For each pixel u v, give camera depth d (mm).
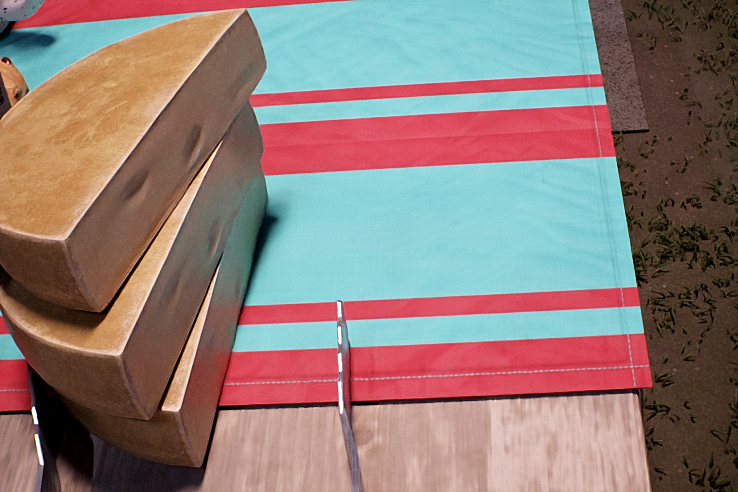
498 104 534
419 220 483
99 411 383
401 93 547
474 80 549
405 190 498
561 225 473
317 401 420
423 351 432
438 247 471
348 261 470
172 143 408
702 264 1681
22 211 374
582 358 422
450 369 425
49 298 377
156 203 399
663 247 1705
